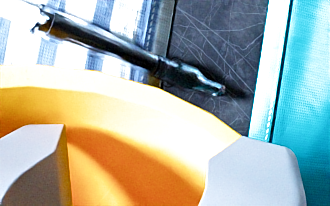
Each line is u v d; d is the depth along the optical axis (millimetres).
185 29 357
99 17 331
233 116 371
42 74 204
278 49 387
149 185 265
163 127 233
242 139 214
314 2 402
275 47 386
